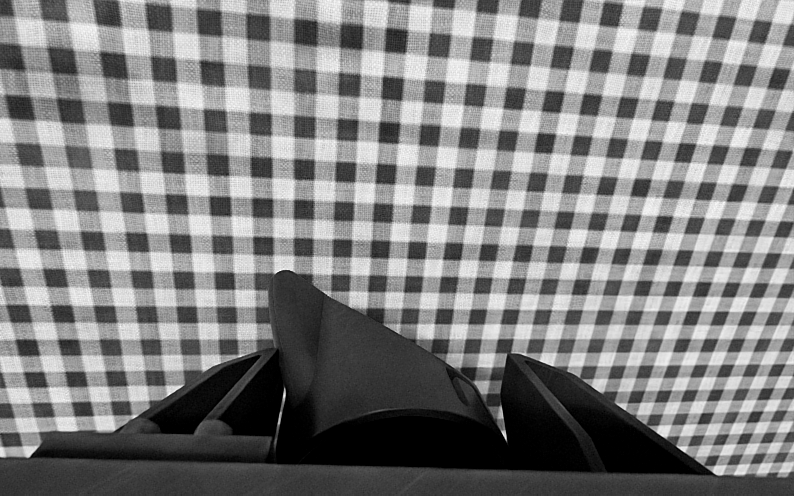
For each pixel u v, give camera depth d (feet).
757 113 0.443
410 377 0.286
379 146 0.408
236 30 0.360
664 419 0.584
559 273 0.482
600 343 0.524
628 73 0.413
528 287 0.483
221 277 0.435
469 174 0.429
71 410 0.467
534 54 0.396
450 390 0.286
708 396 0.578
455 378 0.310
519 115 0.414
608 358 0.534
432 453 0.409
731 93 0.432
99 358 0.450
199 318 0.448
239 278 0.437
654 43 0.406
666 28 0.402
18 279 0.410
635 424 0.260
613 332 0.521
